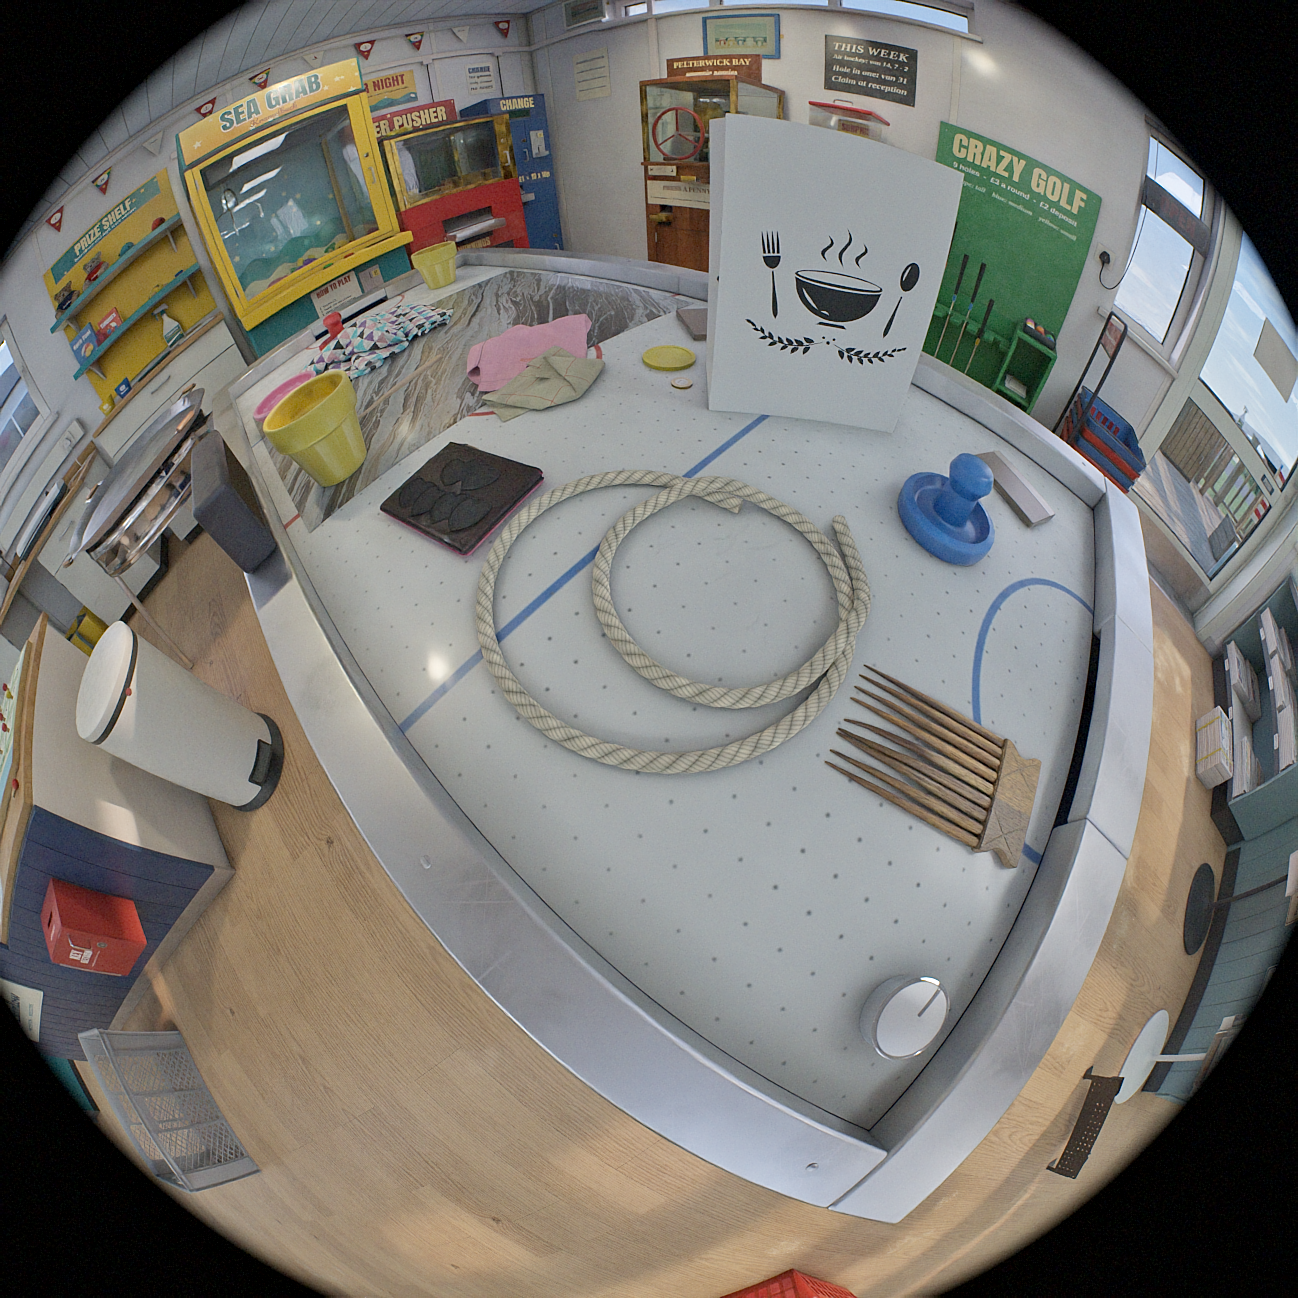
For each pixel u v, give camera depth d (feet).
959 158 2.354
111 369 2.732
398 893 2.769
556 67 3.928
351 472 1.292
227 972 2.147
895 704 0.810
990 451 1.255
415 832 0.639
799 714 0.788
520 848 0.730
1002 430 1.280
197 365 3.631
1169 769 2.414
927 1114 0.311
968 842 0.643
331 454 1.172
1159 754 2.553
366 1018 2.188
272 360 2.133
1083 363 3.170
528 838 0.739
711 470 1.186
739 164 0.664
